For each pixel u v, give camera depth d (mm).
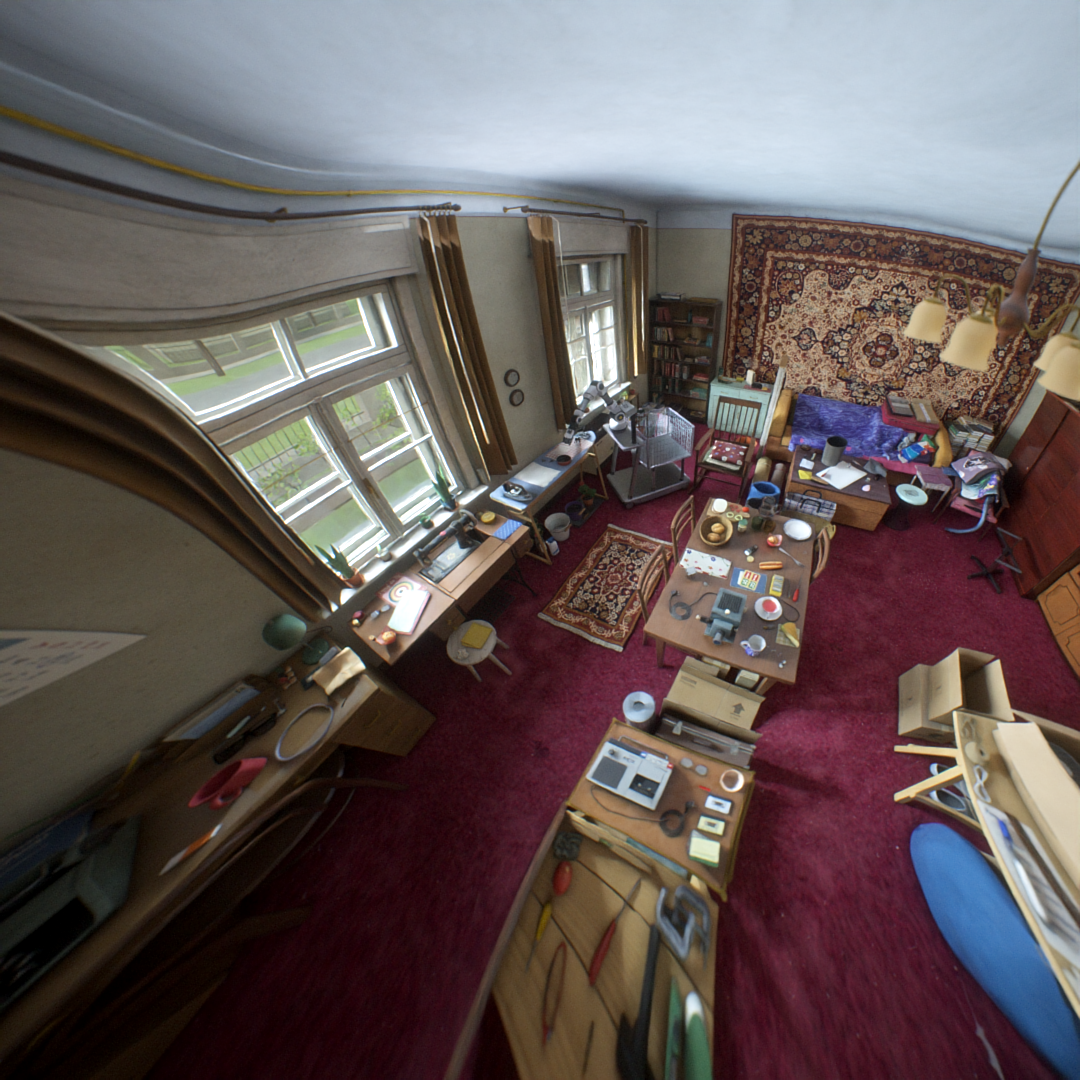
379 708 1251
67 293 655
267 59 543
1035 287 2642
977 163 978
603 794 1028
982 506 2909
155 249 712
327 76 569
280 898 1079
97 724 893
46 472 724
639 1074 675
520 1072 694
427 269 1523
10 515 715
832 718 1749
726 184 2345
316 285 1120
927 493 3552
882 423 3734
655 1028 713
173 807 899
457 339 1773
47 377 626
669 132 1207
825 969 966
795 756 1569
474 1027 603
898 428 3670
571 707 1843
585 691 1939
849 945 995
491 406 2098
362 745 1161
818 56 542
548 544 2814
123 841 849
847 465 3378
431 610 1664
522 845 1168
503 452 2324
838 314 3740
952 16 438
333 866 1114
